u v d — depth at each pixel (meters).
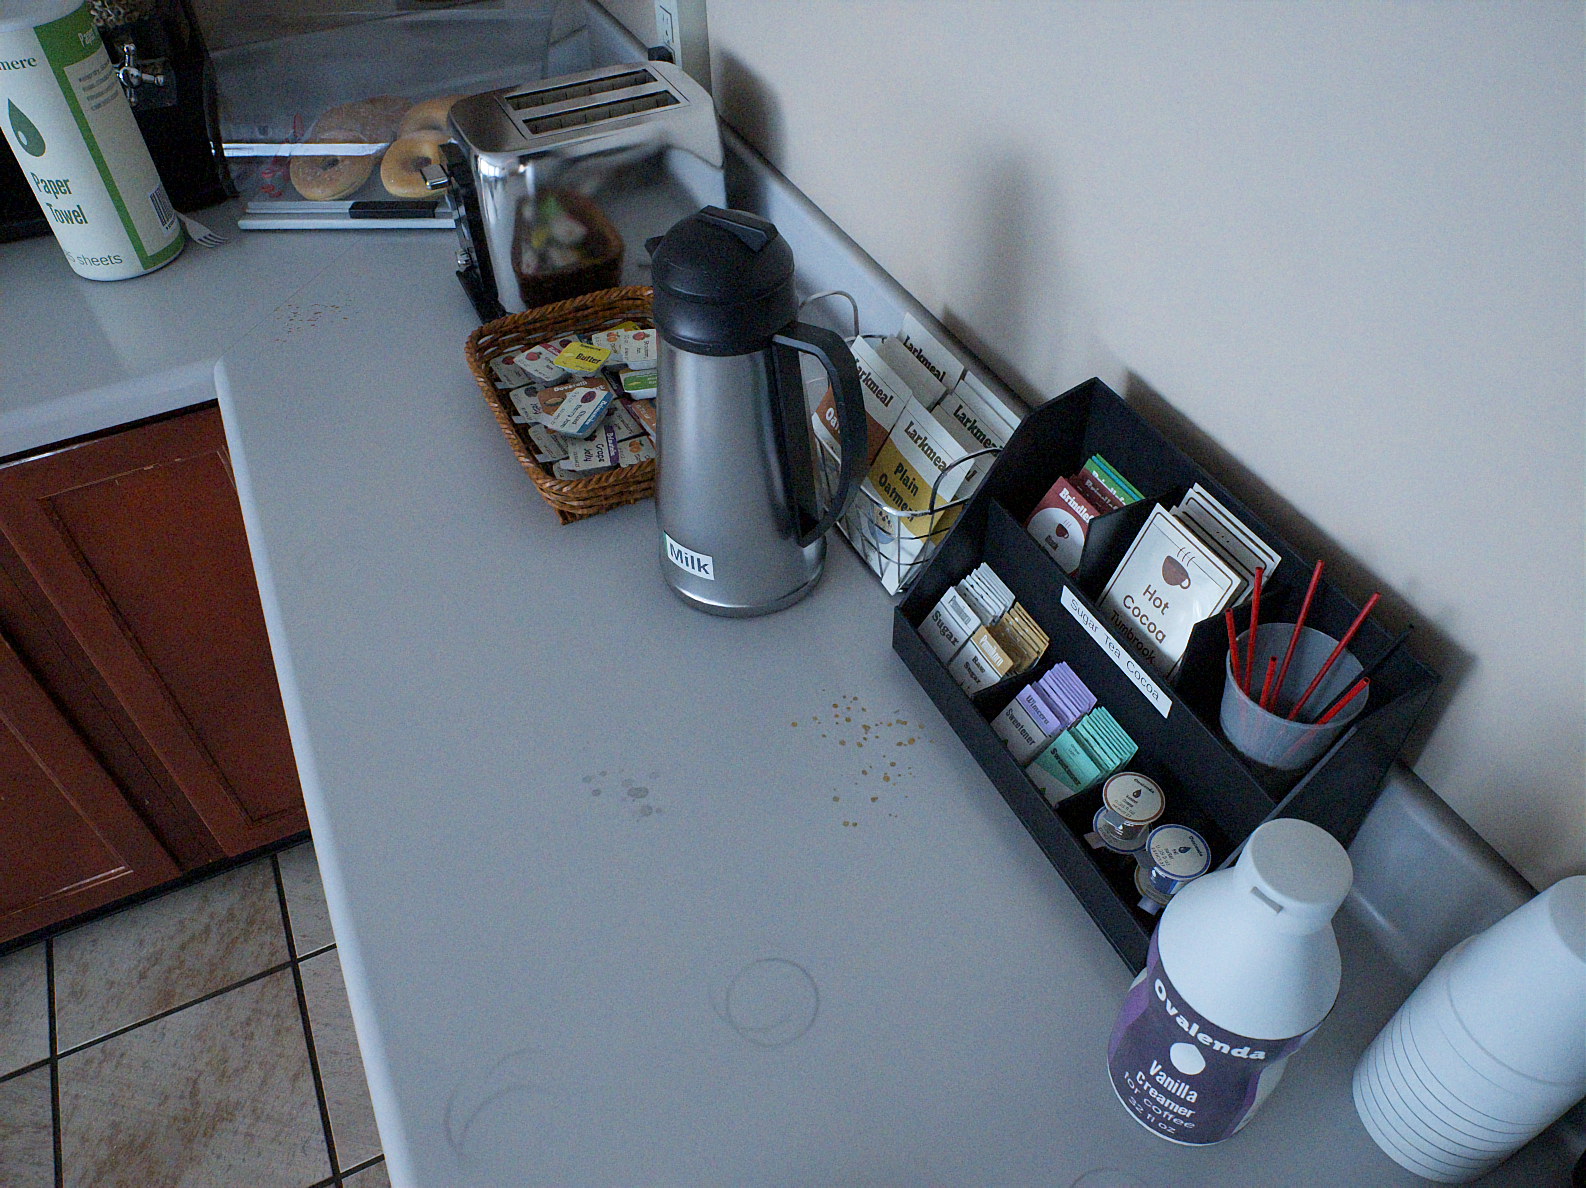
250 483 1.023
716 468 0.800
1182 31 0.640
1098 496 0.788
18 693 1.326
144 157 1.237
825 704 0.836
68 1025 1.610
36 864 1.513
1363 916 0.708
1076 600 0.741
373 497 1.006
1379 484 0.619
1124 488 0.776
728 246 0.713
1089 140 0.744
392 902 0.729
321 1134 1.503
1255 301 0.658
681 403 0.779
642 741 0.815
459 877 0.741
